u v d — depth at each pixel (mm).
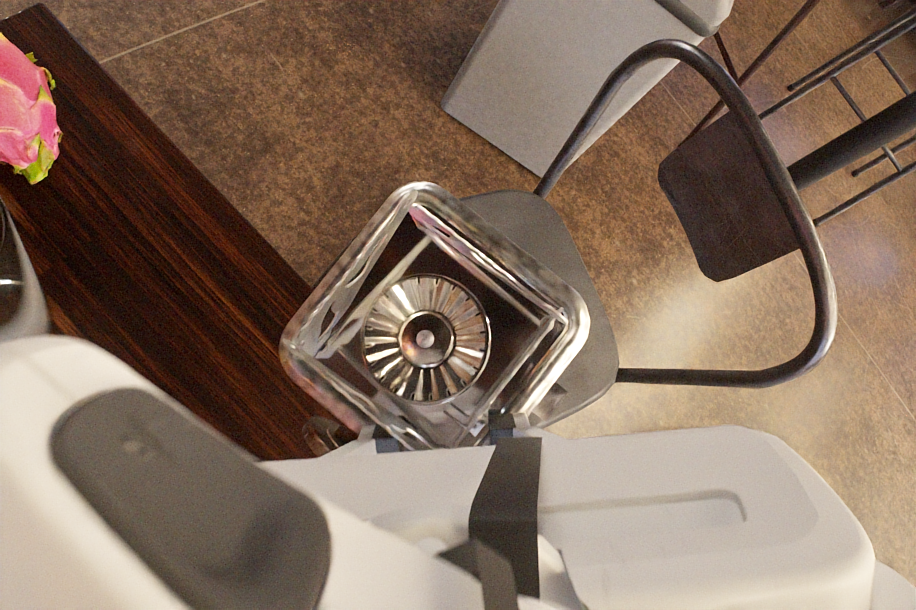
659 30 1095
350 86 1453
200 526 56
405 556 69
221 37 1357
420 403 221
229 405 428
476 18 1687
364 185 1386
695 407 1570
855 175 2204
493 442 210
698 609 107
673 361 1587
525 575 109
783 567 110
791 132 2134
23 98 372
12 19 446
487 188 1519
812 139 2177
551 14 1164
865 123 1421
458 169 1502
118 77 1234
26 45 445
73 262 415
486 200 947
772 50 1482
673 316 1634
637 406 1498
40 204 417
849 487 1713
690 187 803
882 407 1879
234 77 1340
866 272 2061
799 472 143
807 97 2255
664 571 112
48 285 404
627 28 1120
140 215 443
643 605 107
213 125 1286
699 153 777
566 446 169
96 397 59
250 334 449
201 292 444
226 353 438
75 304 407
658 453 161
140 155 456
